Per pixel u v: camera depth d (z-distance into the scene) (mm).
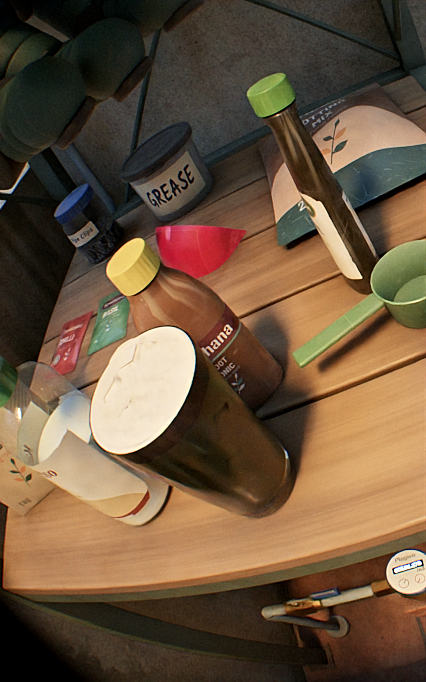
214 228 503
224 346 320
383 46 823
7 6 62
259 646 625
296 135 326
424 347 361
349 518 278
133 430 209
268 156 602
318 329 405
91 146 754
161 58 712
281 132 323
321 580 947
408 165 507
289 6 732
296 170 341
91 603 371
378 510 278
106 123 741
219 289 486
